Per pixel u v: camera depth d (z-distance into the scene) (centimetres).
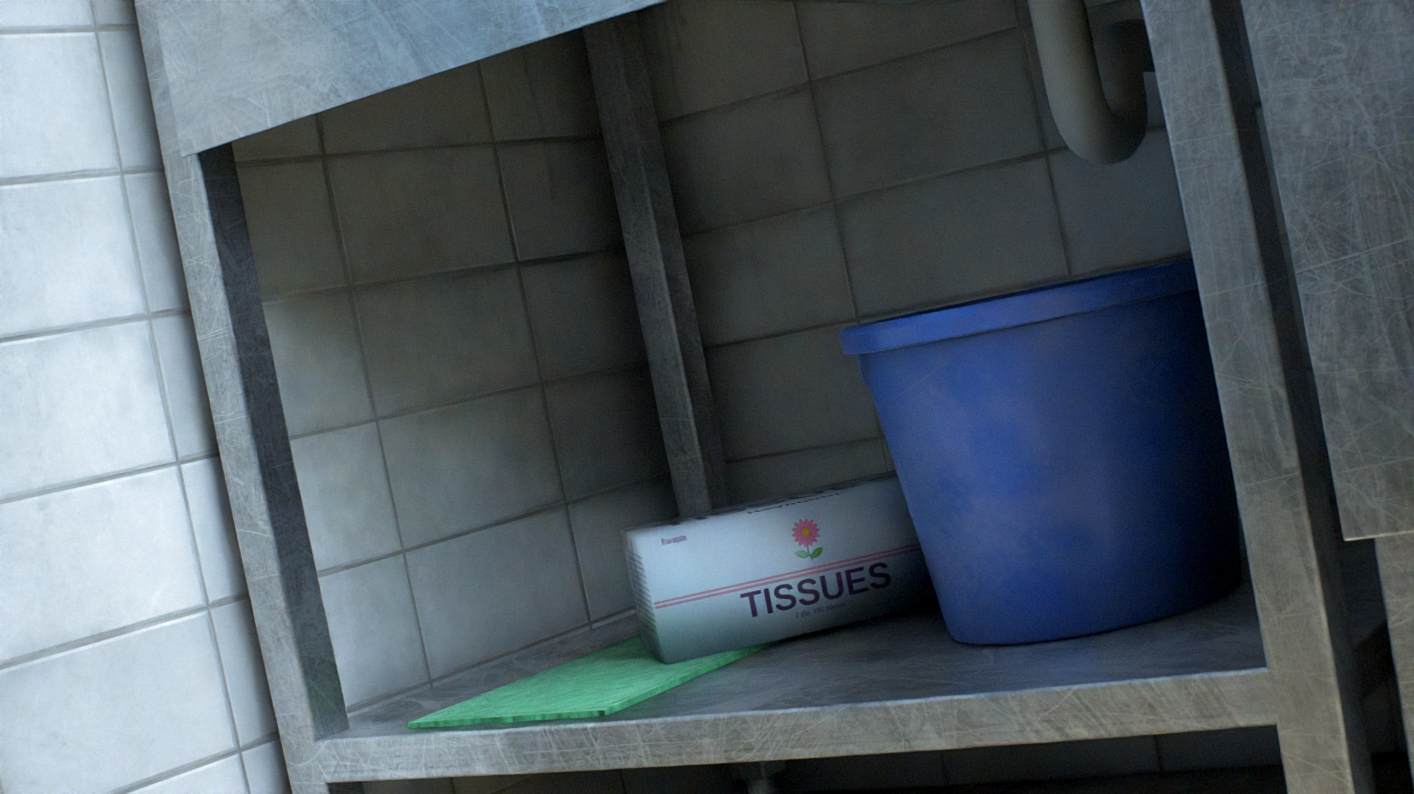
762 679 133.9
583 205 186.3
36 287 137.9
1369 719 160.7
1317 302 97.3
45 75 140.7
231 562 148.4
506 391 174.7
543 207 181.8
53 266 139.3
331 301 160.0
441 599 165.0
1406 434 95.7
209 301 144.4
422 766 139.1
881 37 176.5
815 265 183.1
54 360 138.3
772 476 188.6
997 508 125.3
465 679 160.2
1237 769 166.8
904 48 175.5
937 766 183.1
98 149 143.7
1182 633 119.7
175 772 141.5
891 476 153.7
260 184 155.7
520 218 179.2
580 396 182.3
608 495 183.4
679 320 185.3
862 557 146.6
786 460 187.5
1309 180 96.7
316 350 158.0
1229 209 103.5
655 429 190.1
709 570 144.9
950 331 123.0
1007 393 123.4
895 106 176.7
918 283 177.8
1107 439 123.1
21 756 131.6
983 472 125.2
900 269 178.6
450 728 138.8
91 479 139.5
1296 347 105.2
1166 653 114.9
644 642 154.5
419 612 162.8
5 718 131.1
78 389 139.6
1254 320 103.5
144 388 144.2
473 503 169.5
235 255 144.9
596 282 186.2
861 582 146.6
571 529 178.8
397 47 129.8
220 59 138.5
